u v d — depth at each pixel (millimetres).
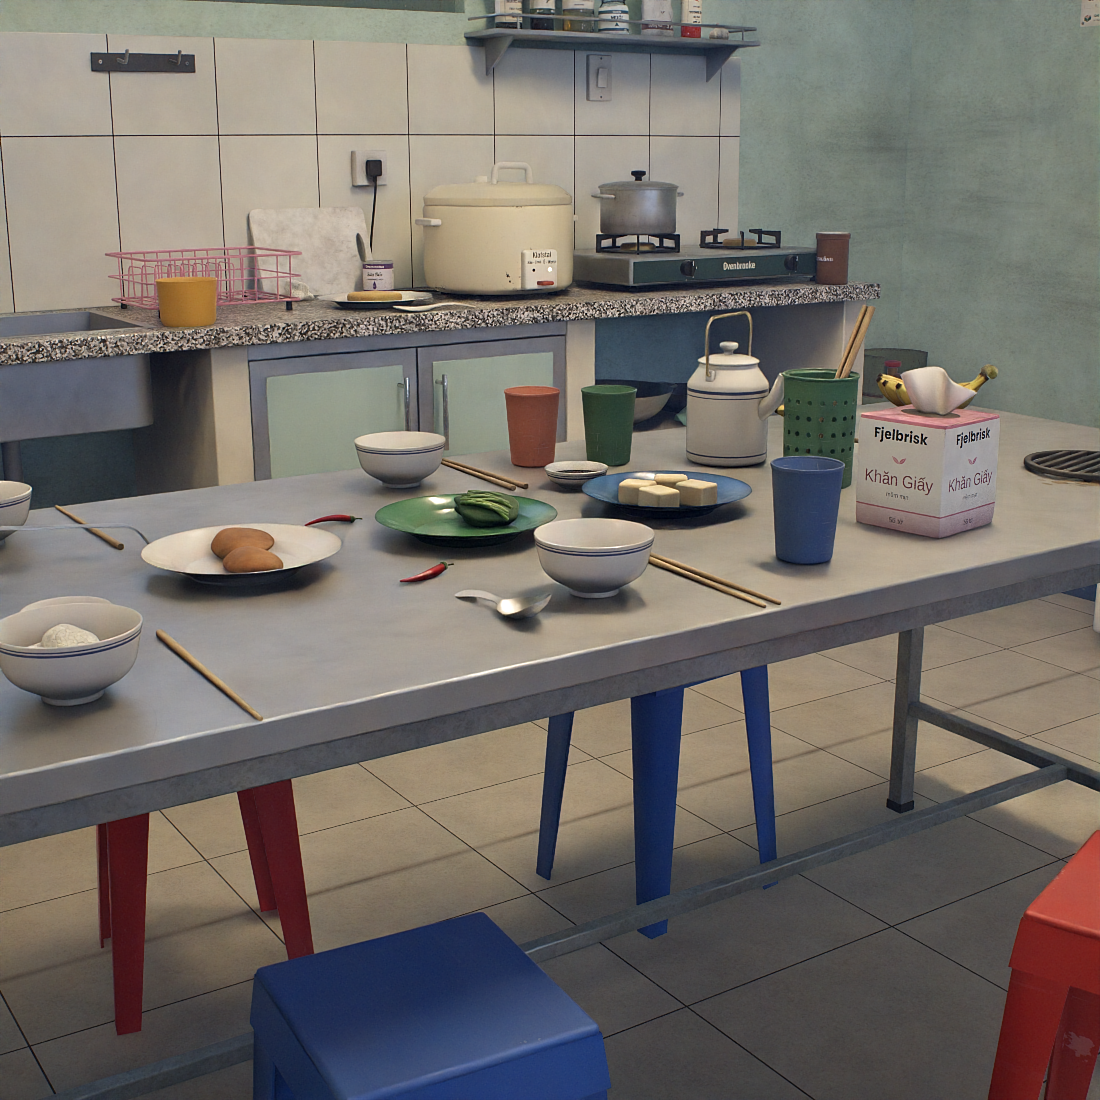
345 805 2713
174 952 2206
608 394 1962
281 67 3490
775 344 4142
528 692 1231
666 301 3522
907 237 4714
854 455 2064
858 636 1489
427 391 3273
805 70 4369
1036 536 1623
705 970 2155
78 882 2421
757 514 1727
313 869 2468
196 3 3362
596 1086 1248
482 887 2406
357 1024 1244
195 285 2934
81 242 3324
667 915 1918
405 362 3228
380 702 1155
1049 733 3030
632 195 3697
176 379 3176
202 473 3121
